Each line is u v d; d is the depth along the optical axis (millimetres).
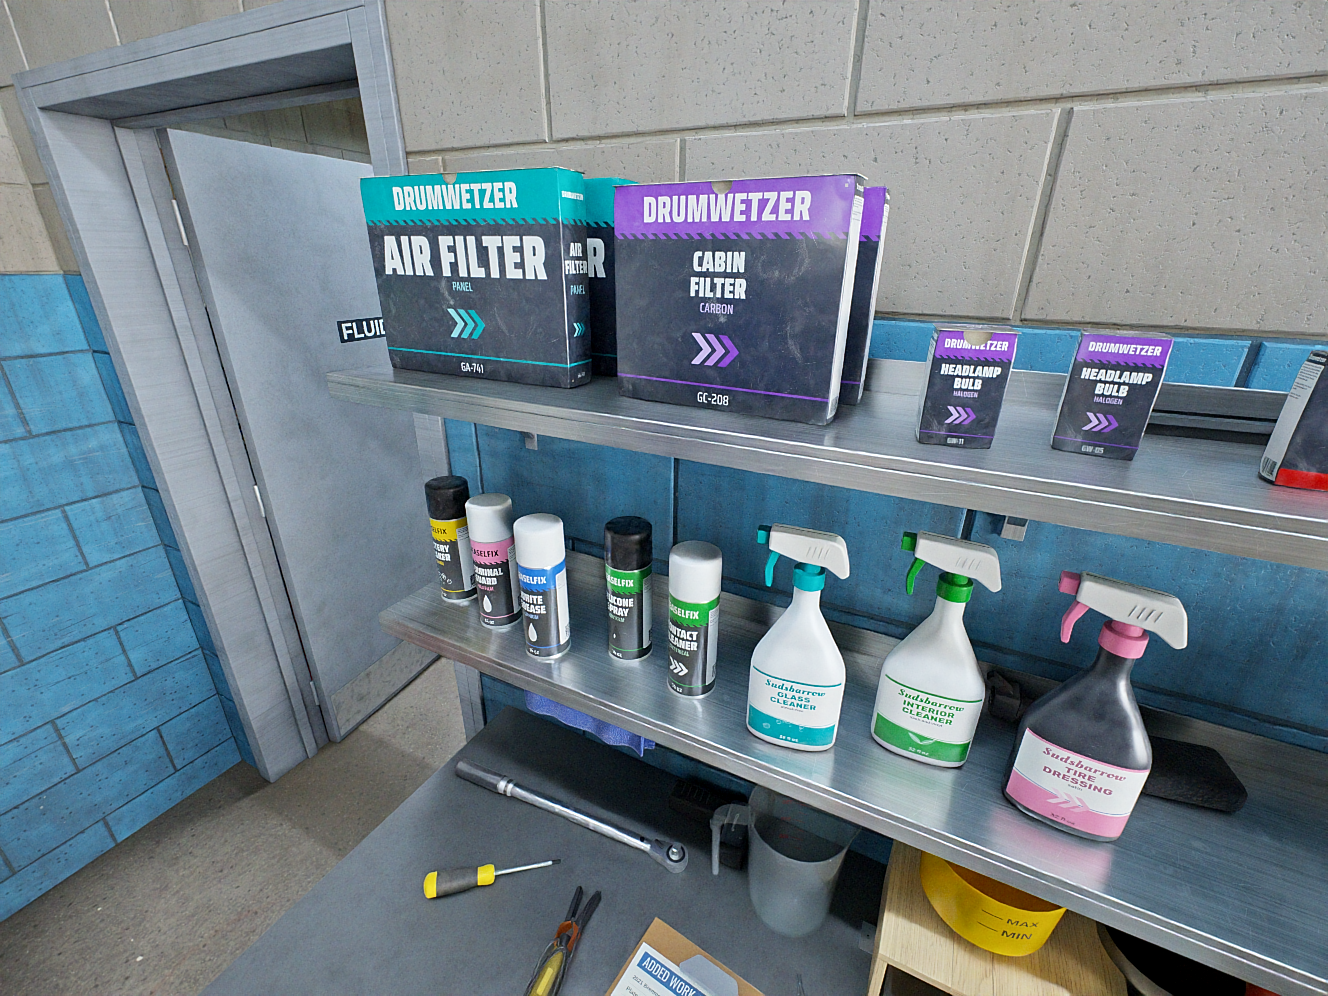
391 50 851
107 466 1687
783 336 544
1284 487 418
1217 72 495
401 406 718
